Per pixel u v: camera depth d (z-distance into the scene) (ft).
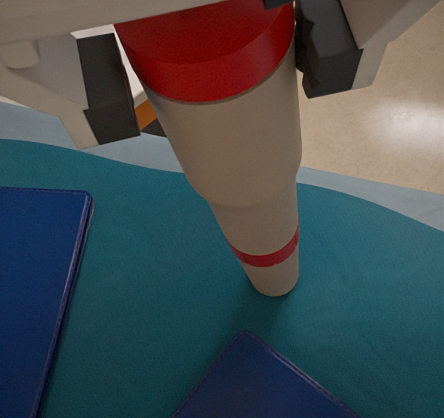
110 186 1.040
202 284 0.936
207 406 0.835
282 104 0.444
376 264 0.897
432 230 0.901
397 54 4.217
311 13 0.403
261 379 0.835
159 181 1.026
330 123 4.095
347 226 0.930
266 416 0.815
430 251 0.890
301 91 4.244
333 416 0.799
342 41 0.393
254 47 0.368
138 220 1.004
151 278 0.956
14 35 0.273
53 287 0.948
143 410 0.874
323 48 0.392
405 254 0.895
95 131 0.409
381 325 0.861
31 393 0.882
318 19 0.401
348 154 3.974
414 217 0.919
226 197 0.539
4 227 1.013
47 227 0.997
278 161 0.505
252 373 0.841
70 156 1.081
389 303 0.870
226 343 0.890
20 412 0.874
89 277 0.977
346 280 0.896
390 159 3.903
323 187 0.967
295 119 0.490
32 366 0.899
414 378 0.825
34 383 0.888
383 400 0.820
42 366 0.897
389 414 0.812
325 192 0.960
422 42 4.218
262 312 0.899
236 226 0.629
